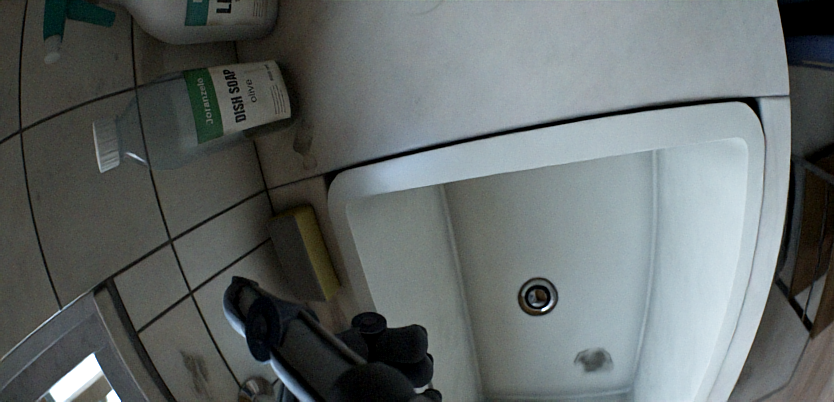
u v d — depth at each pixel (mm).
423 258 443
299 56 275
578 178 426
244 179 322
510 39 197
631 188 390
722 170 171
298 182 327
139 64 188
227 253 289
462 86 223
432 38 220
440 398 114
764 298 134
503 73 207
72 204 121
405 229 405
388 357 101
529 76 200
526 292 519
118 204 171
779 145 105
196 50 256
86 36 119
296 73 283
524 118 211
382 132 263
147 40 193
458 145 233
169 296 213
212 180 280
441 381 457
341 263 335
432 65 227
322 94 277
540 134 204
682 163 265
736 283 150
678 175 281
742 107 119
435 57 224
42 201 87
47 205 93
